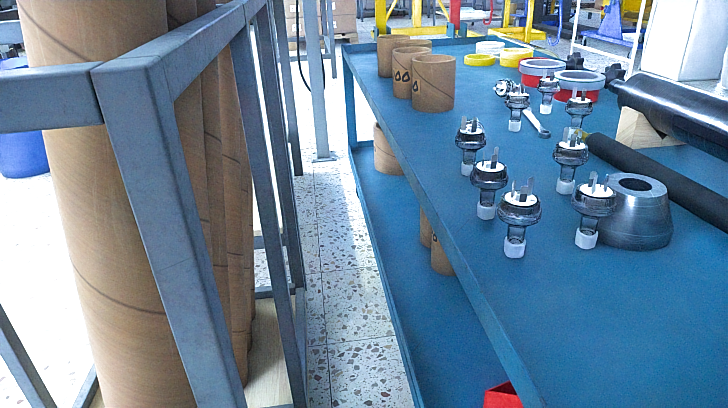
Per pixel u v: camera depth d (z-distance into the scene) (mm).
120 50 268
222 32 382
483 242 490
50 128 198
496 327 348
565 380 325
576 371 331
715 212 482
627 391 313
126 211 308
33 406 770
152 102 198
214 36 347
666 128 650
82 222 306
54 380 1045
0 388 1027
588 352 347
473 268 450
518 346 356
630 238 457
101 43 261
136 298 338
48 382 1040
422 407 707
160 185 216
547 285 421
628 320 375
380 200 1359
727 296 394
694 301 391
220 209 566
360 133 2501
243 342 898
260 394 935
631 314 381
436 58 941
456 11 1605
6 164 2116
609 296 403
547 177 626
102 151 286
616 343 353
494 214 532
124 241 316
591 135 683
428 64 871
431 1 7507
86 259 319
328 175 2022
